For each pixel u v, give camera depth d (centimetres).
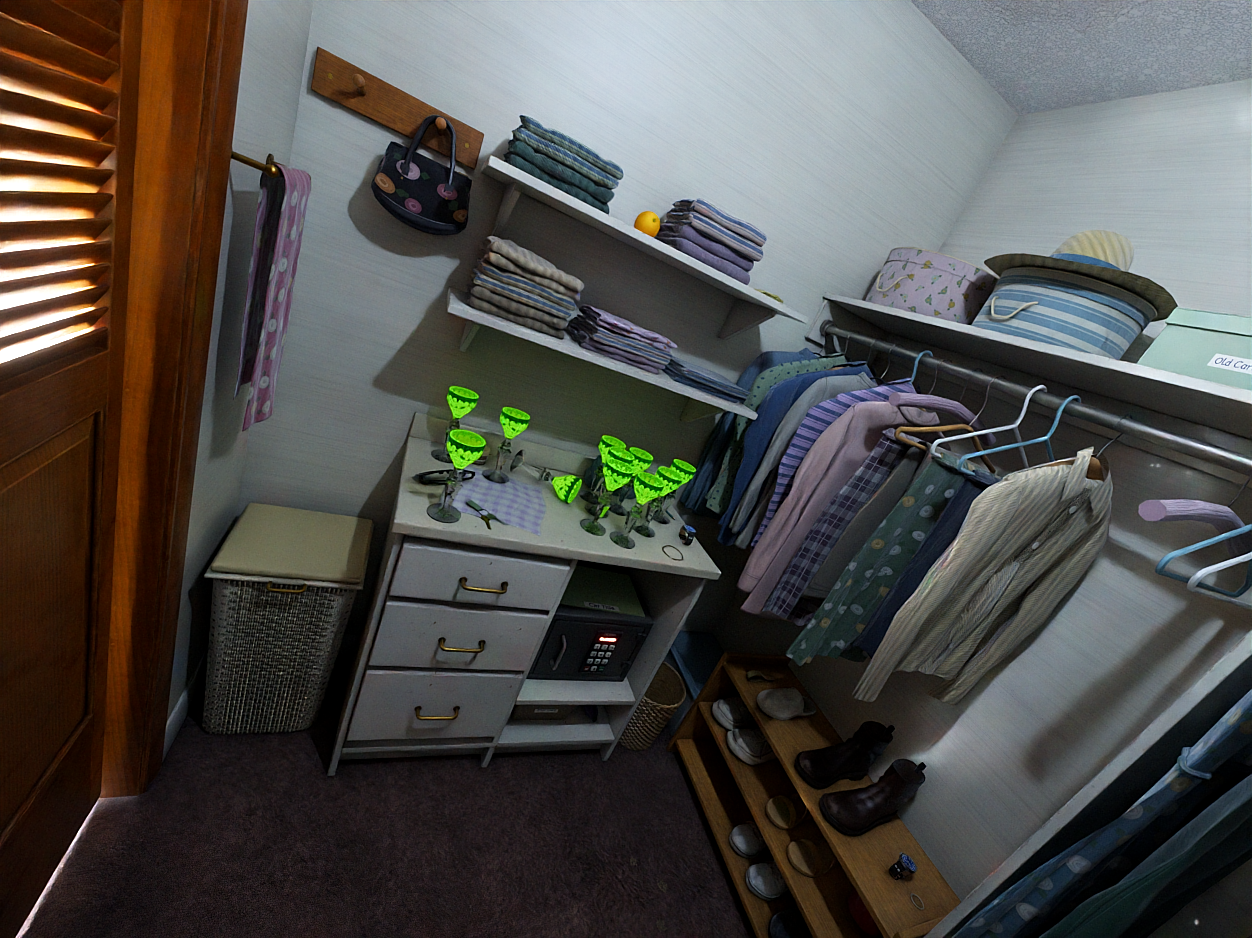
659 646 155.0
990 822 120.6
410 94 106.8
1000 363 137.7
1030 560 102.9
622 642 155.6
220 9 62.8
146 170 67.0
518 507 127.8
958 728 131.2
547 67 112.1
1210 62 110.3
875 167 147.9
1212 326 84.1
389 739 136.0
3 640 64.6
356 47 100.8
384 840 124.4
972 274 129.9
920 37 134.8
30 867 86.5
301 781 128.6
